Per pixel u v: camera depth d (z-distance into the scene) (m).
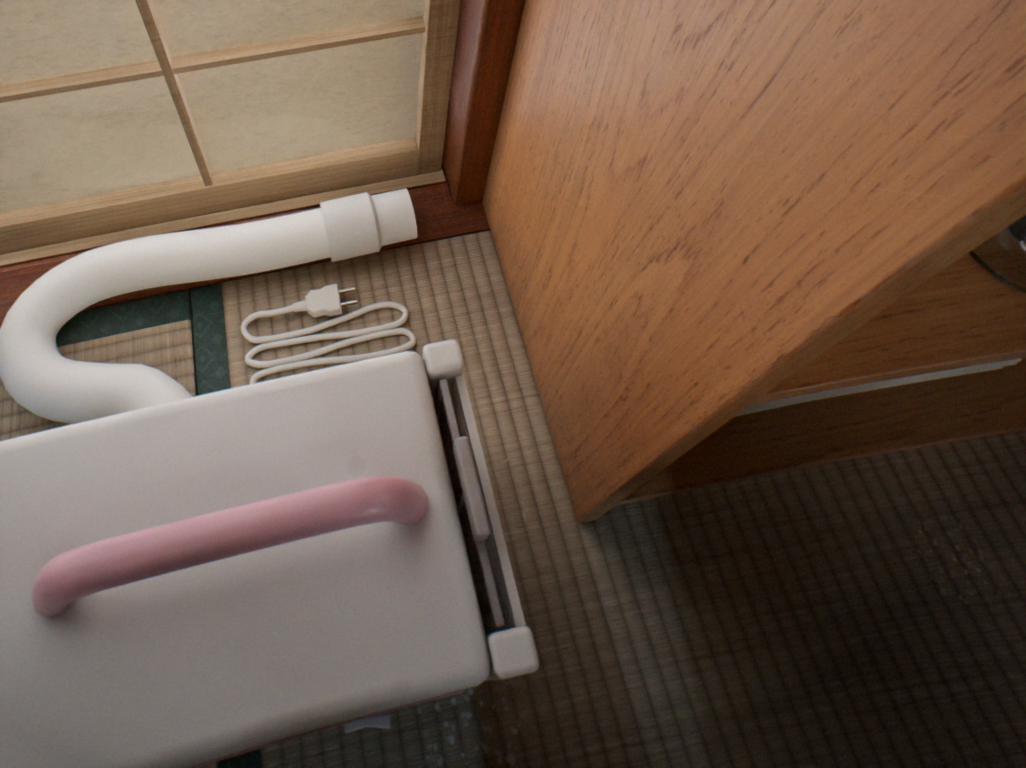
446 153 0.924
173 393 0.752
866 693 0.711
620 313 0.560
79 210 0.868
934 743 0.698
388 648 0.483
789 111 0.333
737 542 0.763
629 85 0.480
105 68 0.710
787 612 0.737
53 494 0.525
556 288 0.700
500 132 0.797
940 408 0.756
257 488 0.525
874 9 0.279
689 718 0.700
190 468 0.531
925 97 0.264
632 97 0.479
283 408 0.549
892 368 0.451
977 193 0.252
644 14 0.445
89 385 0.778
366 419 0.545
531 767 0.684
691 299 0.450
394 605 0.493
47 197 0.862
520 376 0.836
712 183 0.404
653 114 0.455
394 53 0.777
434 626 0.488
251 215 0.924
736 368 0.415
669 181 0.450
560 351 0.721
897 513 0.777
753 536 0.765
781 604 0.740
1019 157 0.236
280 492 0.524
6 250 0.900
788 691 0.710
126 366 0.788
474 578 0.577
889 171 0.285
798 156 0.333
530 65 0.664
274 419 0.546
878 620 0.736
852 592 0.745
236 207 0.926
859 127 0.296
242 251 0.856
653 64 0.445
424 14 0.728
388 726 0.561
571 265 0.648
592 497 0.704
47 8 0.641
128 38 0.687
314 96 0.809
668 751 0.690
